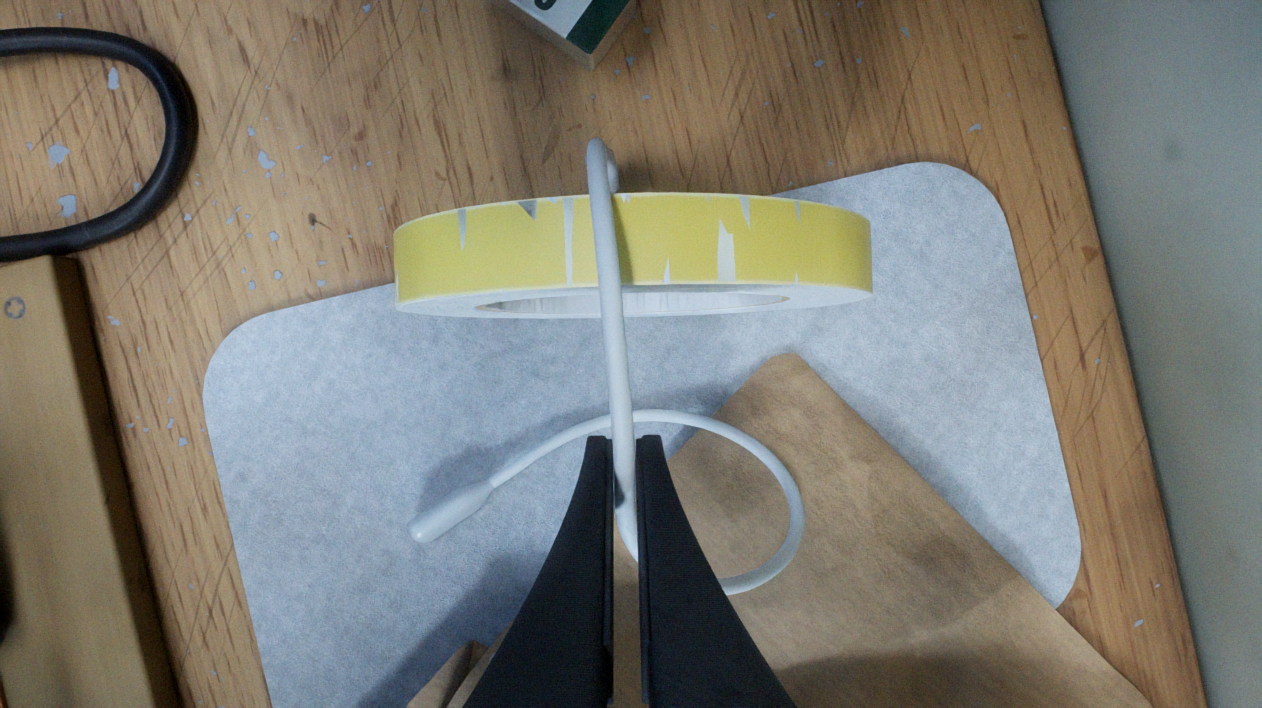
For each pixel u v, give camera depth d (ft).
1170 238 0.863
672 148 0.958
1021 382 0.946
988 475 0.945
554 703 0.379
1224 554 0.892
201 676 0.949
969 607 0.921
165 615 0.950
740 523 0.908
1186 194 0.822
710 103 0.959
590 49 0.903
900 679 0.934
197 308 0.955
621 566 0.937
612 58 0.959
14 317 0.905
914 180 0.949
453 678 0.895
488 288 0.575
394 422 0.944
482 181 0.957
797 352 0.946
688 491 0.919
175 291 0.955
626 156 0.958
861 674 0.934
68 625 0.900
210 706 0.948
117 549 0.906
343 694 0.940
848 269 0.632
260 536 0.942
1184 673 0.951
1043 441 0.945
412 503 0.943
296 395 0.945
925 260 0.948
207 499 0.952
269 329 0.946
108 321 0.954
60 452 0.903
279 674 0.940
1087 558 0.953
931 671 0.939
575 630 0.413
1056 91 0.960
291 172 0.957
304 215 0.956
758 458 0.911
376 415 0.945
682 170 0.958
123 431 0.953
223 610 0.950
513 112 0.958
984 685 0.933
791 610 0.906
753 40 0.960
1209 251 0.809
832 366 0.946
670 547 0.459
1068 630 0.940
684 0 0.960
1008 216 0.958
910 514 0.911
